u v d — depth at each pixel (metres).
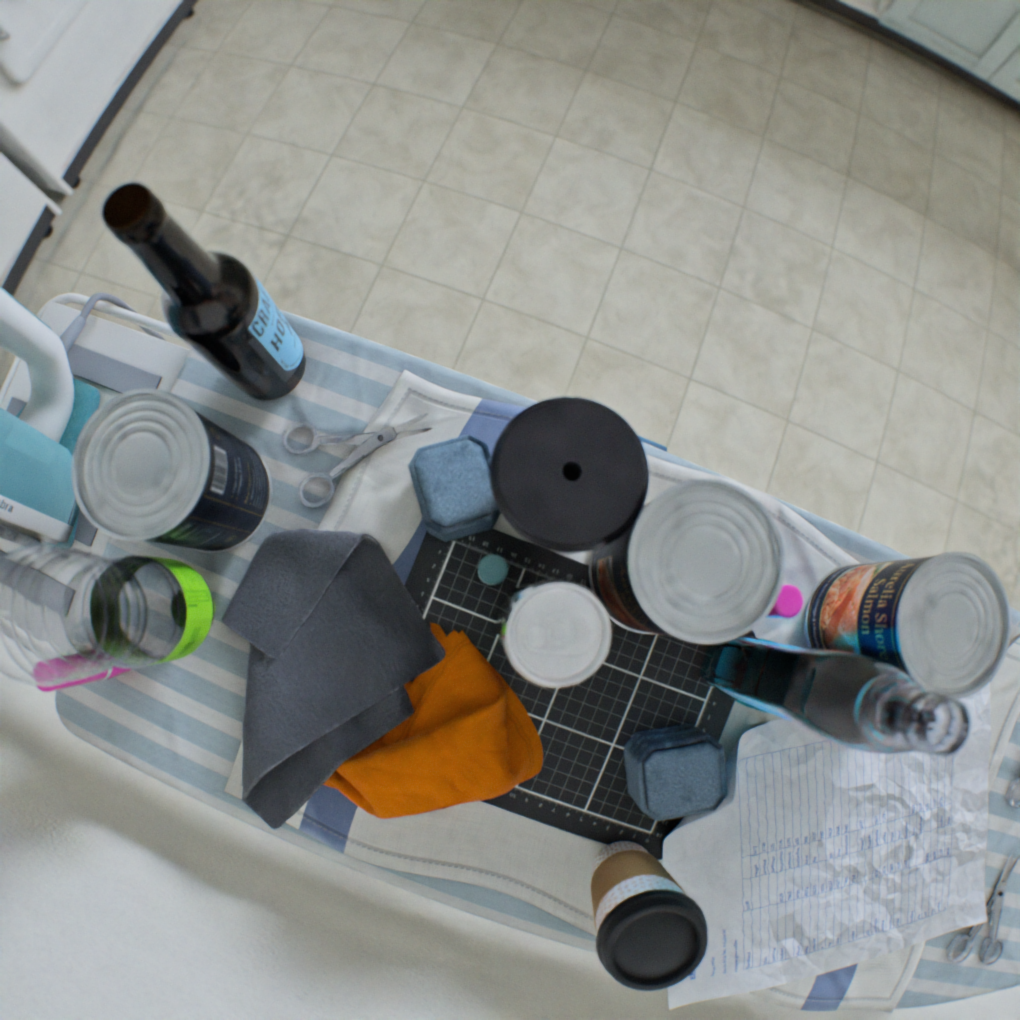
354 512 0.467
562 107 1.452
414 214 1.423
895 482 1.351
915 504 1.346
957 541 1.336
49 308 0.512
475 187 1.429
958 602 0.342
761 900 0.435
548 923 0.437
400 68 1.470
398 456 0.471
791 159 1.437
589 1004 0.480
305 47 1.482
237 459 0.406
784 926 0.432
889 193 1.428
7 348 0.396
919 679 0.333
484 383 0.480
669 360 1.383
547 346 1.388
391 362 0.480
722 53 1.472
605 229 1.416
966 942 0.426
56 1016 0.262
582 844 0.442
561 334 1.390
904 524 1.341
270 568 0.447
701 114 1.450
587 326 1.392
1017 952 0.423
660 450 0.476
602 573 0.418
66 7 1.058
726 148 1.439
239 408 0.478
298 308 1.402
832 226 1.417
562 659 0.328
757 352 1.384
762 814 0.442
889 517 1.343
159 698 0.456
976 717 0.438
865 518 1.344
